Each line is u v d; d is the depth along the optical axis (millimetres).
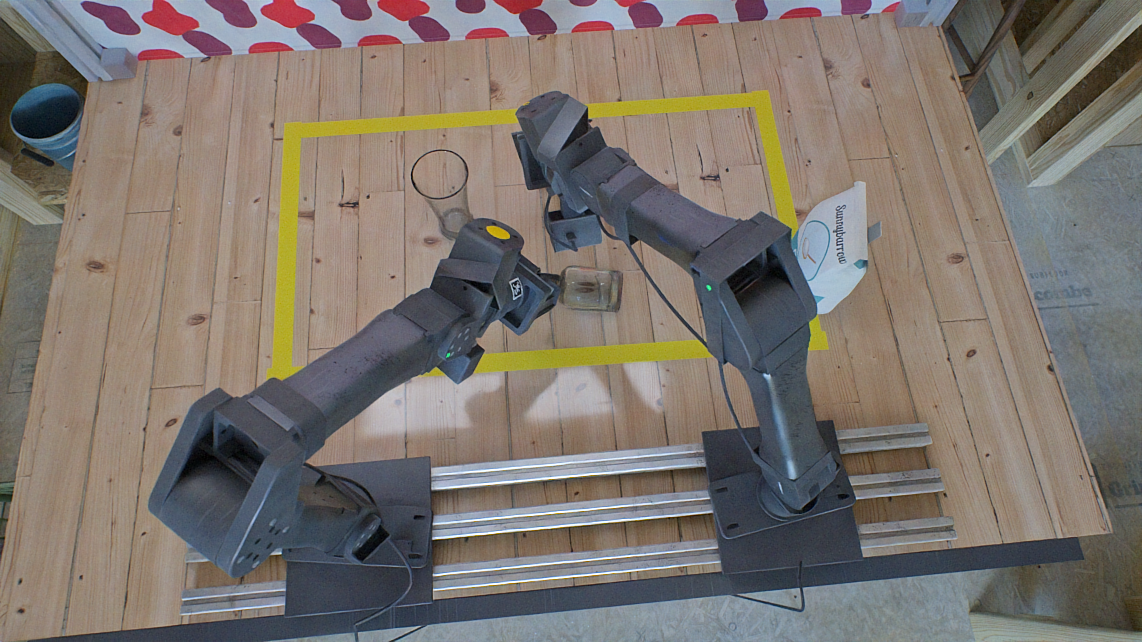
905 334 1021
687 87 1169
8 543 907
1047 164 1941
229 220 1073
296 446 491
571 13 1163
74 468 941
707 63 1186
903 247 1070
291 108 1145
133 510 923
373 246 1060
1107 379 1836
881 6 1215
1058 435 972
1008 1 2155
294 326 1014
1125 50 1745
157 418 965
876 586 1652
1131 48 1727
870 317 1029
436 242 1064
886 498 939
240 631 876
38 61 2008
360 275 1043
